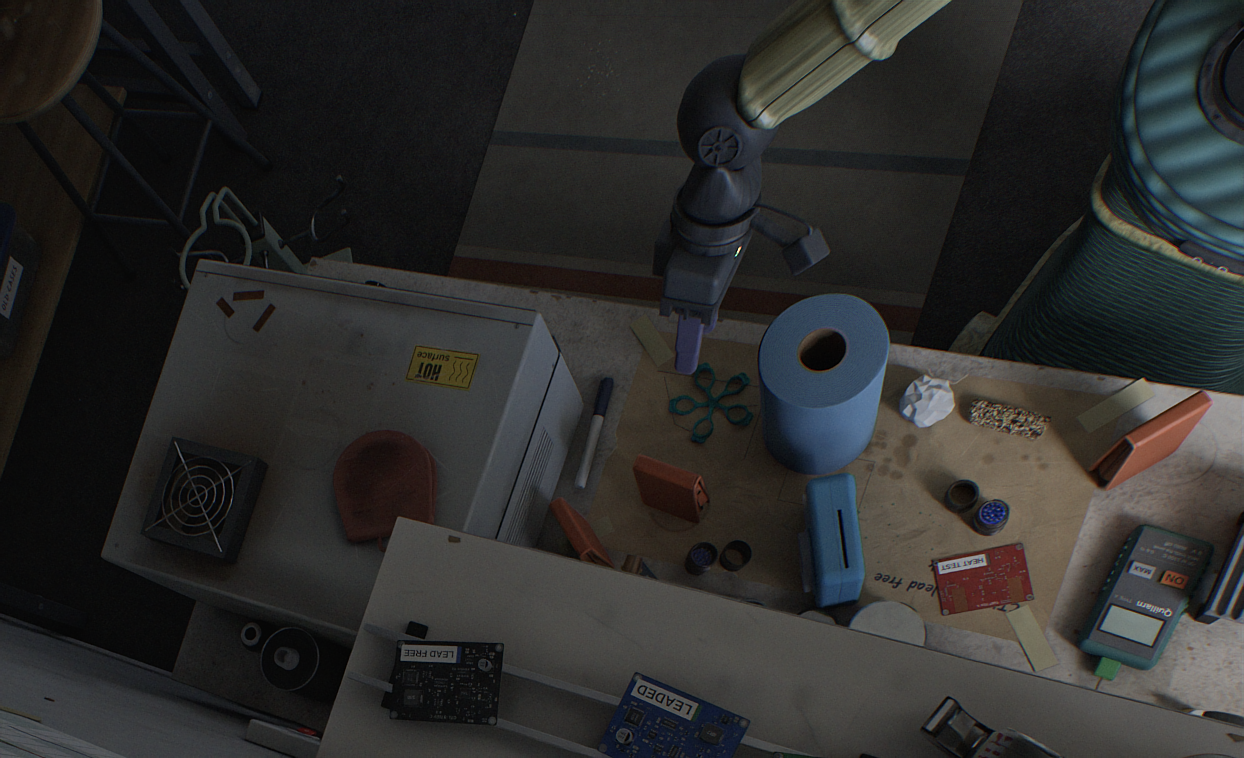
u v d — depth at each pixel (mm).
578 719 782
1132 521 1077
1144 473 1077
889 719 706
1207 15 945
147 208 2554
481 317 1090
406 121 2314
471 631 819
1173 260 1276
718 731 715
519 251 2184
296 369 1165
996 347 1570
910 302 1898
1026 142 1857
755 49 747
